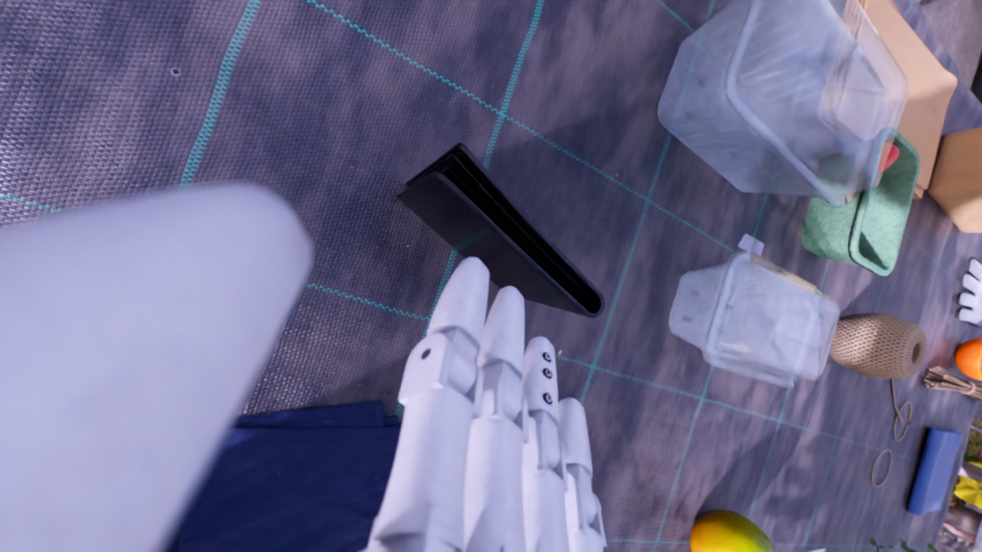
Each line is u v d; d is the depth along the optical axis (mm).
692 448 380
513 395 95
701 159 340
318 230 219
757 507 440
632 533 357
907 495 623
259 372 214
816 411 472
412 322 247
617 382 328
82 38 170
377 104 224
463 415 73
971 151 503
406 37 227
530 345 126
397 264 239
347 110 218
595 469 328
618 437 335
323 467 230
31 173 169
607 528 342
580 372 310
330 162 218
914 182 396
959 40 2219
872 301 500
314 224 217
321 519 233
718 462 400
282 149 207
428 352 81
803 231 414
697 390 373
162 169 187
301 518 228
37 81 166
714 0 326
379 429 242
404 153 234
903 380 568
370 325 237
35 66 165
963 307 635
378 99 224
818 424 478
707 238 355
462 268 104
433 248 248
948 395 650
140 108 181
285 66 203
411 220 240
